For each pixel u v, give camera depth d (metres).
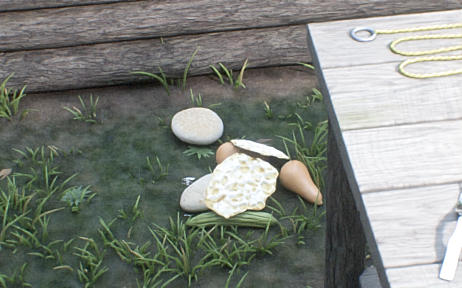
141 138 2.850
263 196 2.583
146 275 2.470
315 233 2.559
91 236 2.574
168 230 2.581
